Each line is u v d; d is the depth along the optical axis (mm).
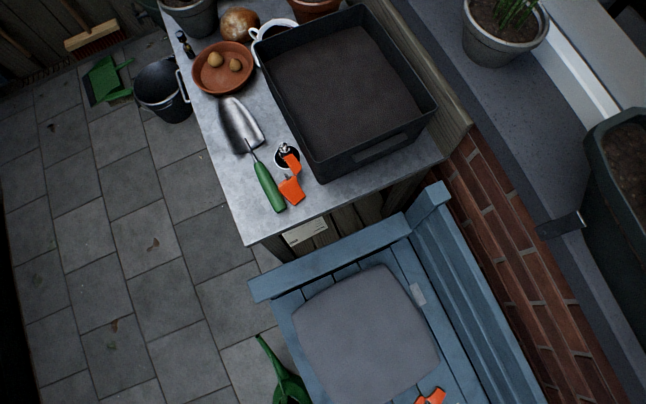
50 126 1752
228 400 1395
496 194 685
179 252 1568
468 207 821
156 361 1436
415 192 1127
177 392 1402
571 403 693
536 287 678
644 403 435
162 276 1537
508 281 772
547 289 638
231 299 1513
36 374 1407
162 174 1672
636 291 404
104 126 1749
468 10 486
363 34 741
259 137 760
